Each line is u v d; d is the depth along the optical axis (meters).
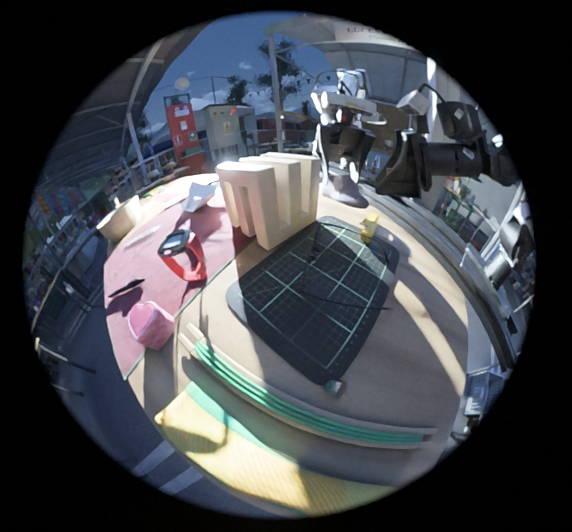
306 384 0.116
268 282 0.201
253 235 0.273
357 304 0.168
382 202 0.304
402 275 0.191
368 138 0.167
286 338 0.150
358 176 0.228
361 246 0.236
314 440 0.071
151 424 0.329
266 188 0.168
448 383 0.061
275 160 0.186
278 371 0.128
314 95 0.153
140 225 0.407
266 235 0.218
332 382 0.105
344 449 0.056
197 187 0.432
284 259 0.227
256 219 0.209
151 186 1.292
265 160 0.193
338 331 0.149
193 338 0.152
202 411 0.083
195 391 0.100
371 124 1.867
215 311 0.178
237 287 0.199
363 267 0.206
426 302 0.152
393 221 0.294
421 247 0.230
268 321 0.165
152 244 0.298
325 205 0.341
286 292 0.189
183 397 0.091
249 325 0.163
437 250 0.197
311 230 0.270
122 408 0.312
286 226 0.238
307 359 0.133
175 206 0.448
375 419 0.073
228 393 0.111
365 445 0.050
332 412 0.091
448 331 0.110
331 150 0.234
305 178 0.217
